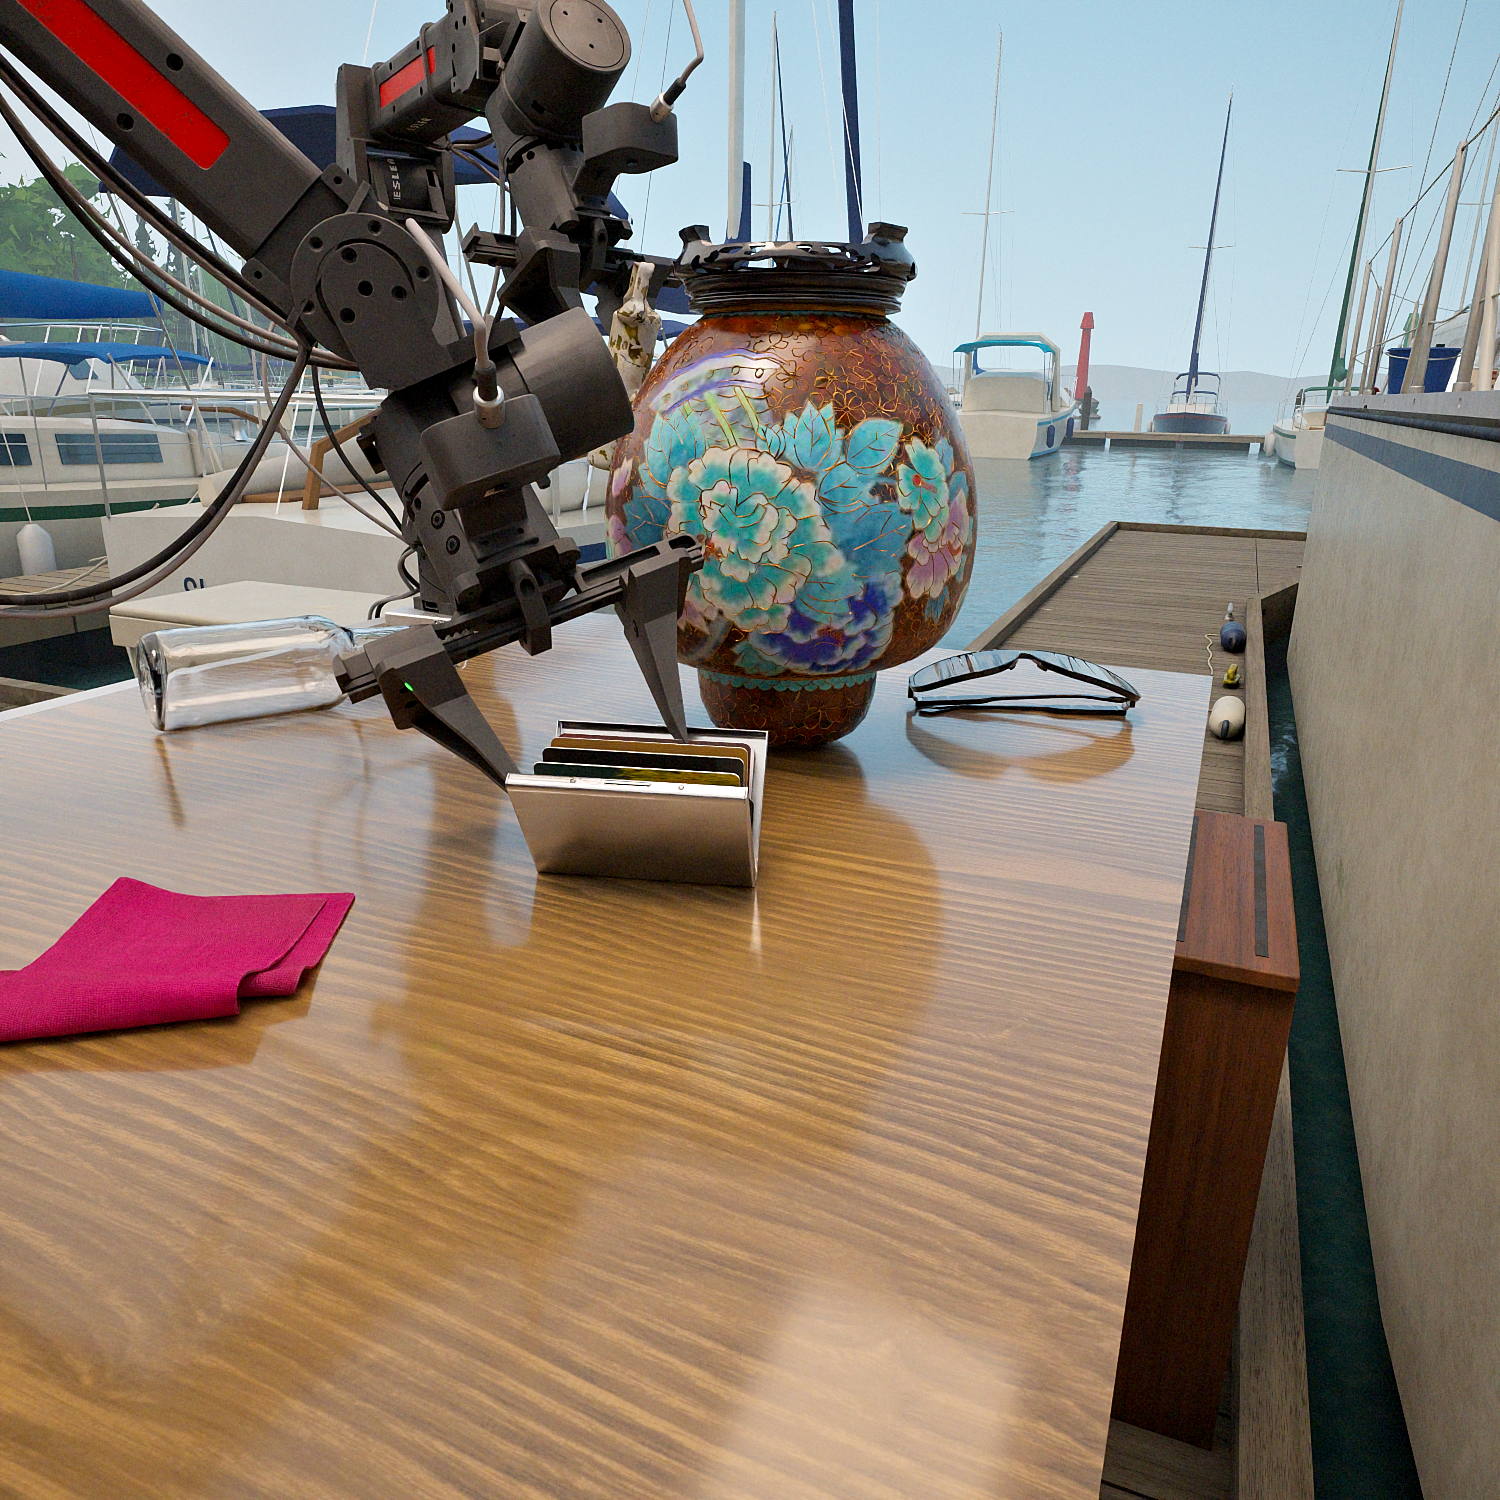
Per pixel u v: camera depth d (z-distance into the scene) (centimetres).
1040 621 591.6
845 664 59.7
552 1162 31.2
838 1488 22.0
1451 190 274.3
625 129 66.7
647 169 71.5
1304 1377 128.0
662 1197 29.9
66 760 63.3
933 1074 35.5
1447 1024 140.0
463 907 46.3
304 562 526.8
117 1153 31.2
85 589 51.3
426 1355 24.9
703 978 41.1
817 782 61.9
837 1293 26.8
